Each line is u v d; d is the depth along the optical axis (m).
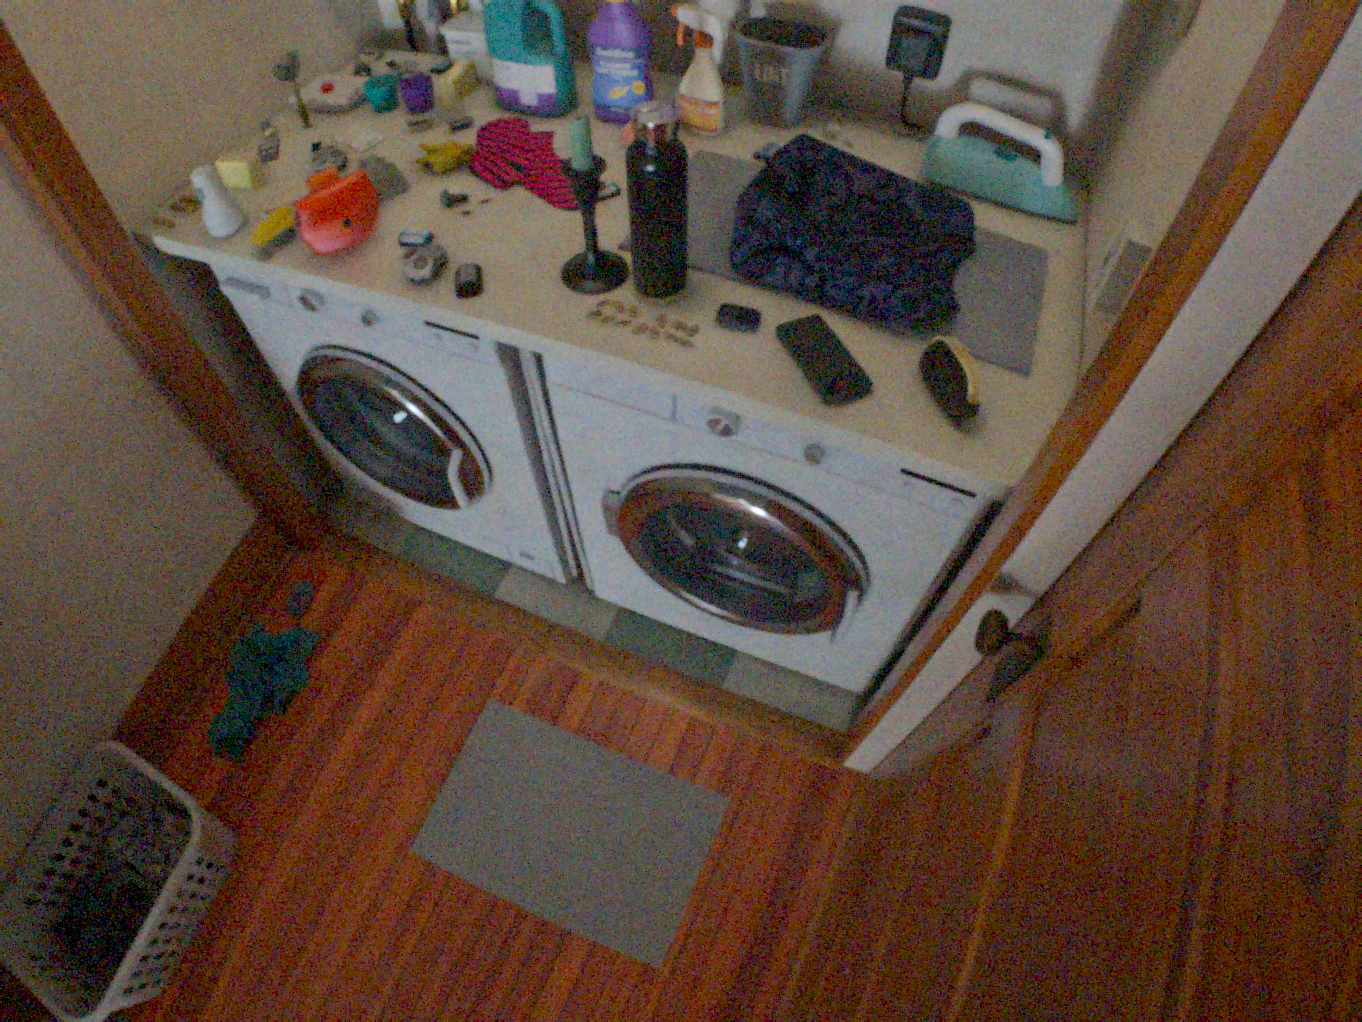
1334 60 0.291
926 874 0.878
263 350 1.439
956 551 1.098
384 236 1.063
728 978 1.375
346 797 1.543
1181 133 0.713
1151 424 0.555
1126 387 0.538
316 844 1.481
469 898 1.443
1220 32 0.628
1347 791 0.254
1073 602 0.696
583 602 1.820
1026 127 1.028
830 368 0.900
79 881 1.344
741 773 1.606
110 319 1.138
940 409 0.891
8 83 0.743
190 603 1.565
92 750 1.316
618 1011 1.332
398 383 1.282
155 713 1.508
